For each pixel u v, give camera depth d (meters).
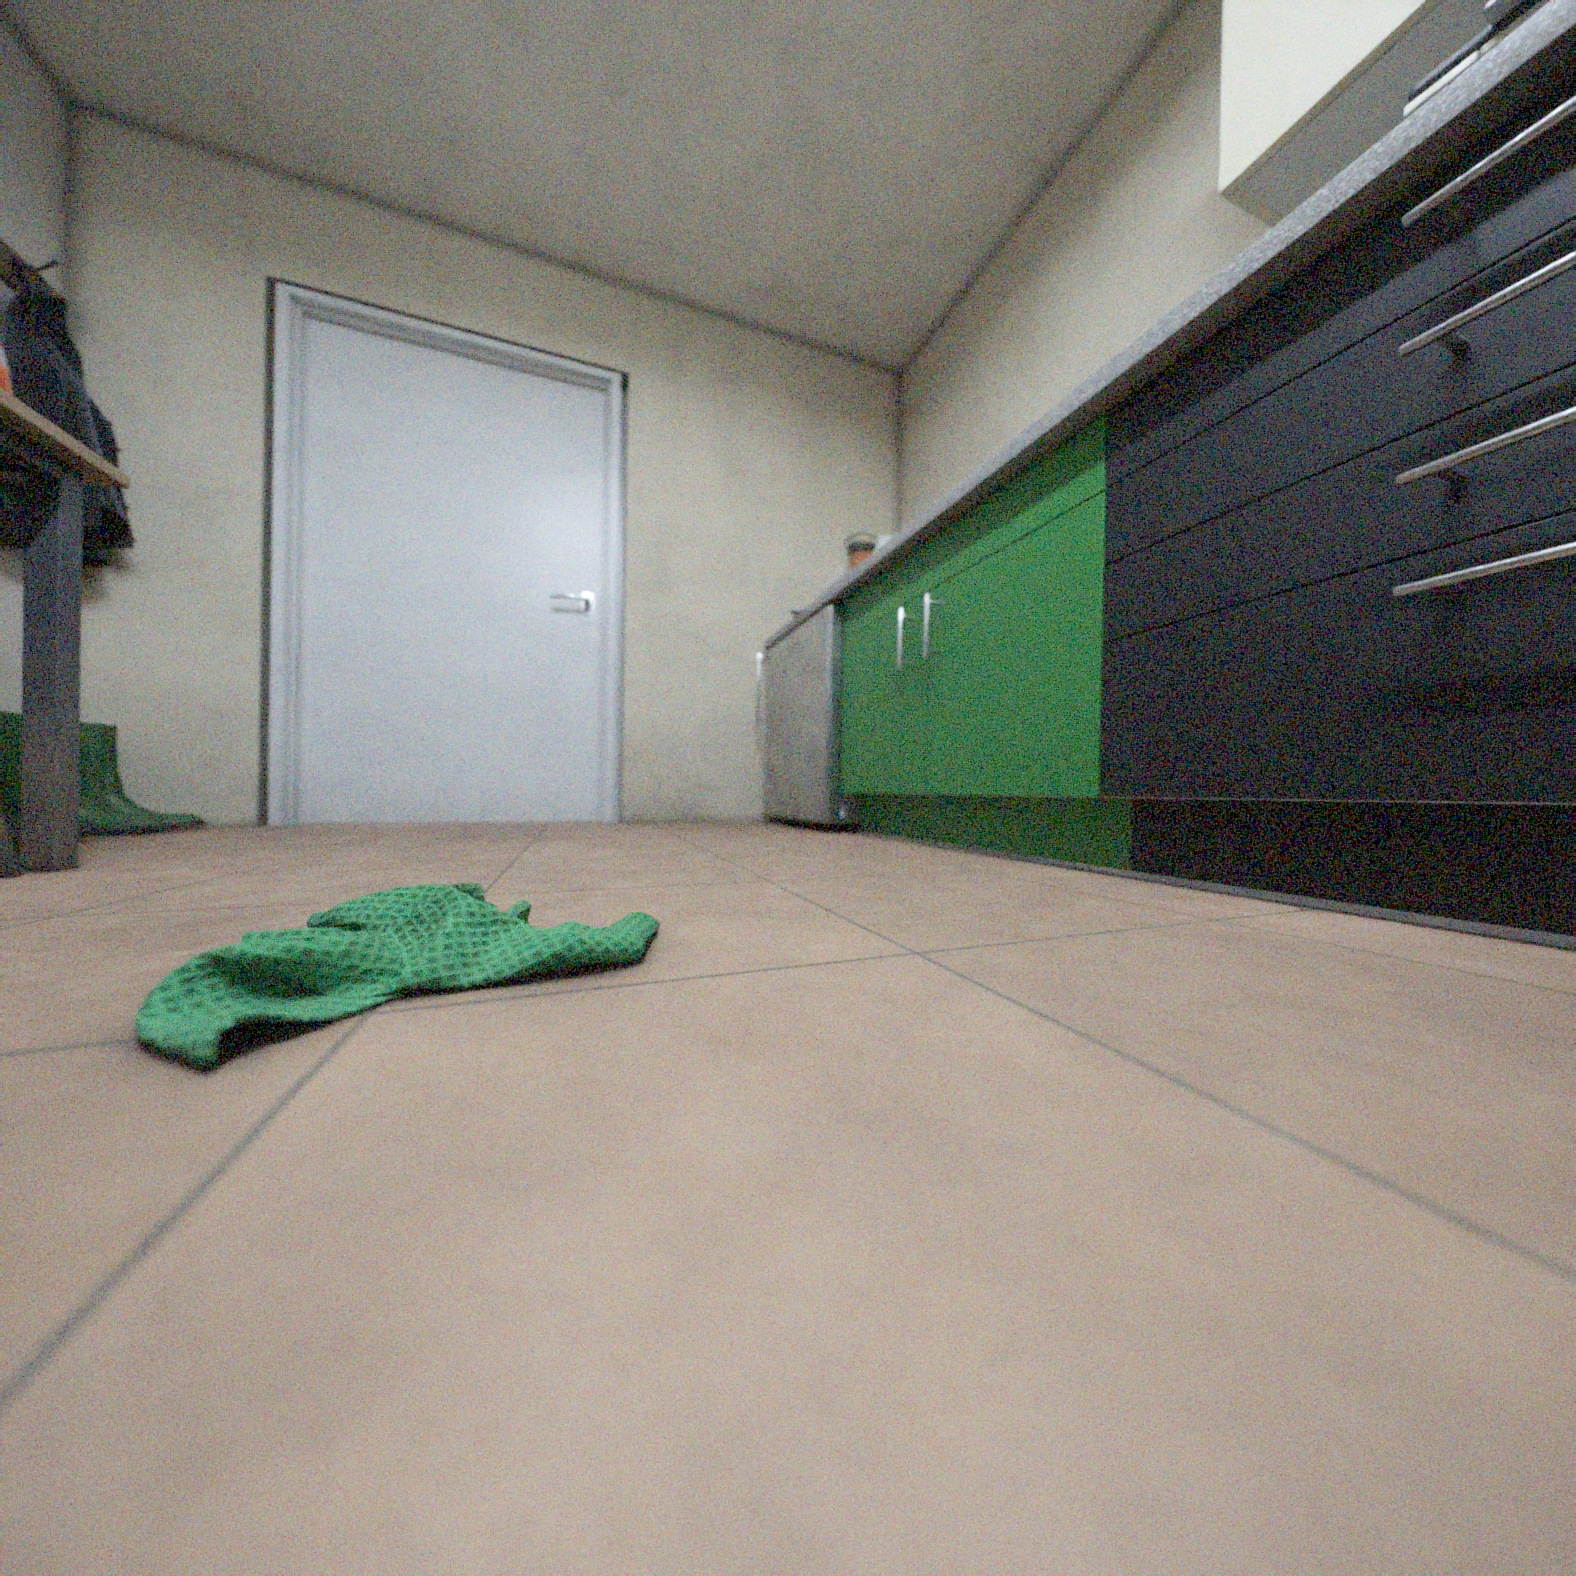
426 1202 0.151
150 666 1.464
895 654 1.234
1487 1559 0.082
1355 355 0.501
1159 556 0.669
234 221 1.515
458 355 1.754
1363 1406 0.103
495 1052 0.238
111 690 1.438
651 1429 0.098
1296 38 0.760
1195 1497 0.089
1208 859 0.671
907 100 1.372
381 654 1.691
